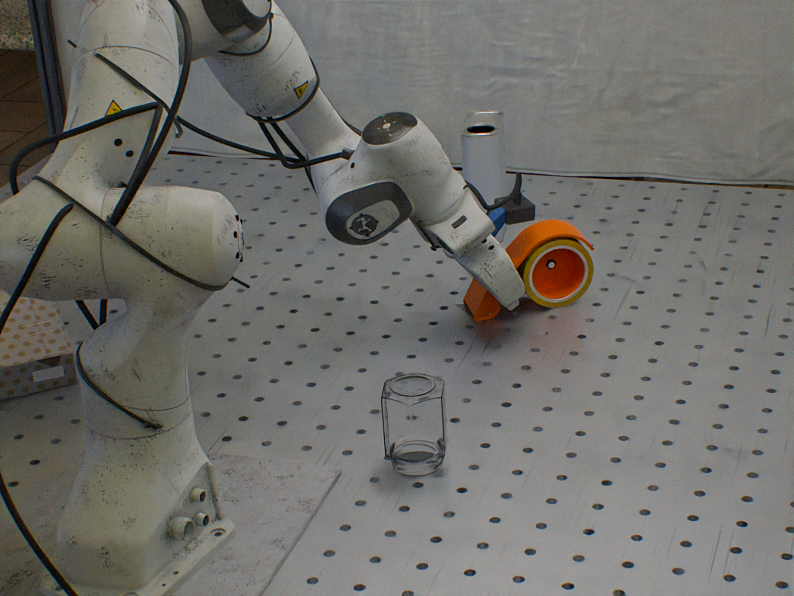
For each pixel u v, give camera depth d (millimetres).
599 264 2291
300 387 2000
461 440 1856
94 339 1600
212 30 1706
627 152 2587
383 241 2416
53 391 2029
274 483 1776
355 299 2230
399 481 1781
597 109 2568
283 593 1598
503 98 2608
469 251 2066
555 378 1982
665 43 2489
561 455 1811
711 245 2329
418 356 2059
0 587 1622
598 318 2129
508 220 2099
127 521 1584
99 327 1623
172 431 1619
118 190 1552
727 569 1591
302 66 1878
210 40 1718
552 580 1592
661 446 1816
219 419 1936
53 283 1536
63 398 2017
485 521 1696
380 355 2068
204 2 1686
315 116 2035
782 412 1871
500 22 2554
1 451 1896
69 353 2004
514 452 1824
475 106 2636
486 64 2596
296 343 2114
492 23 2561
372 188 1984
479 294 2145
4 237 1530
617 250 2333
